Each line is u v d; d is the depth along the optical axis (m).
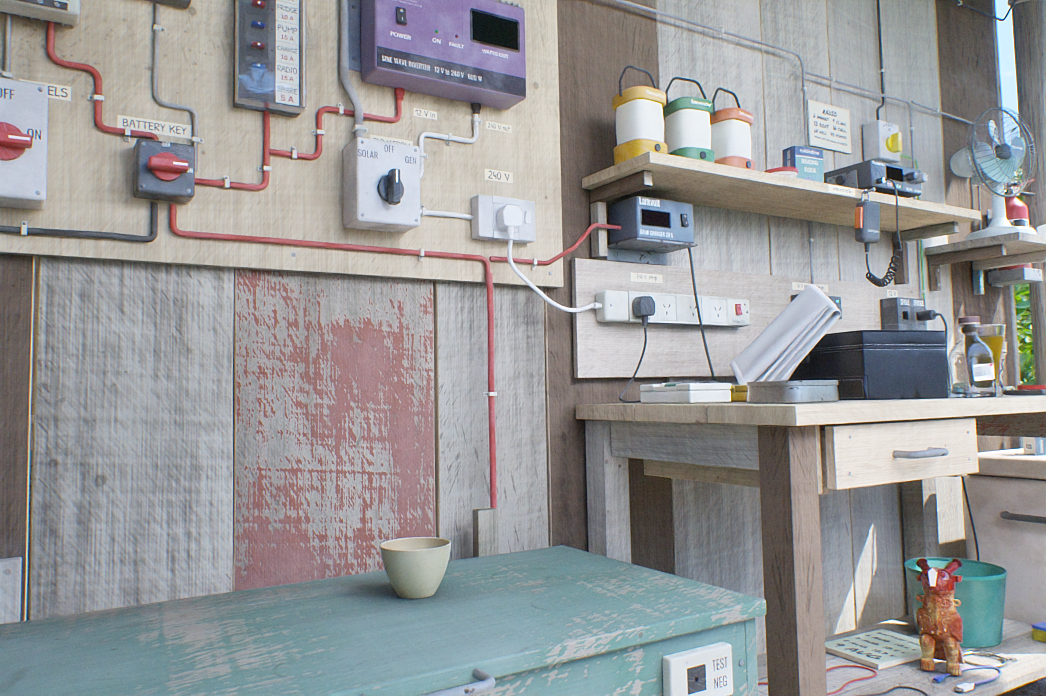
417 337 1.475
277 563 1.315
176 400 1.253
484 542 1.433
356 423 1.402
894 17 2.333
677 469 1.503
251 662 0.854
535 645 0.893
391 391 1.440
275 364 1.337
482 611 1.035
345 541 1.377
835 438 1.229
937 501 2.276
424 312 1.486
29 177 1.086
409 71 1.390
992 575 1.883
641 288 1.731
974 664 1.660
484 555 1.432
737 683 1.046
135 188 1.184
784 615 1.201
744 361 1.627
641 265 1.736
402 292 1.466
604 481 1.582
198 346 1.276
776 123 2.031
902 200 1.909
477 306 1.544
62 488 1.165
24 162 1.084
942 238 2.381
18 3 1.104
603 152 1.733
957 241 2.423
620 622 0.975
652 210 1.655
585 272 1.656
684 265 1.833
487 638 0.921
